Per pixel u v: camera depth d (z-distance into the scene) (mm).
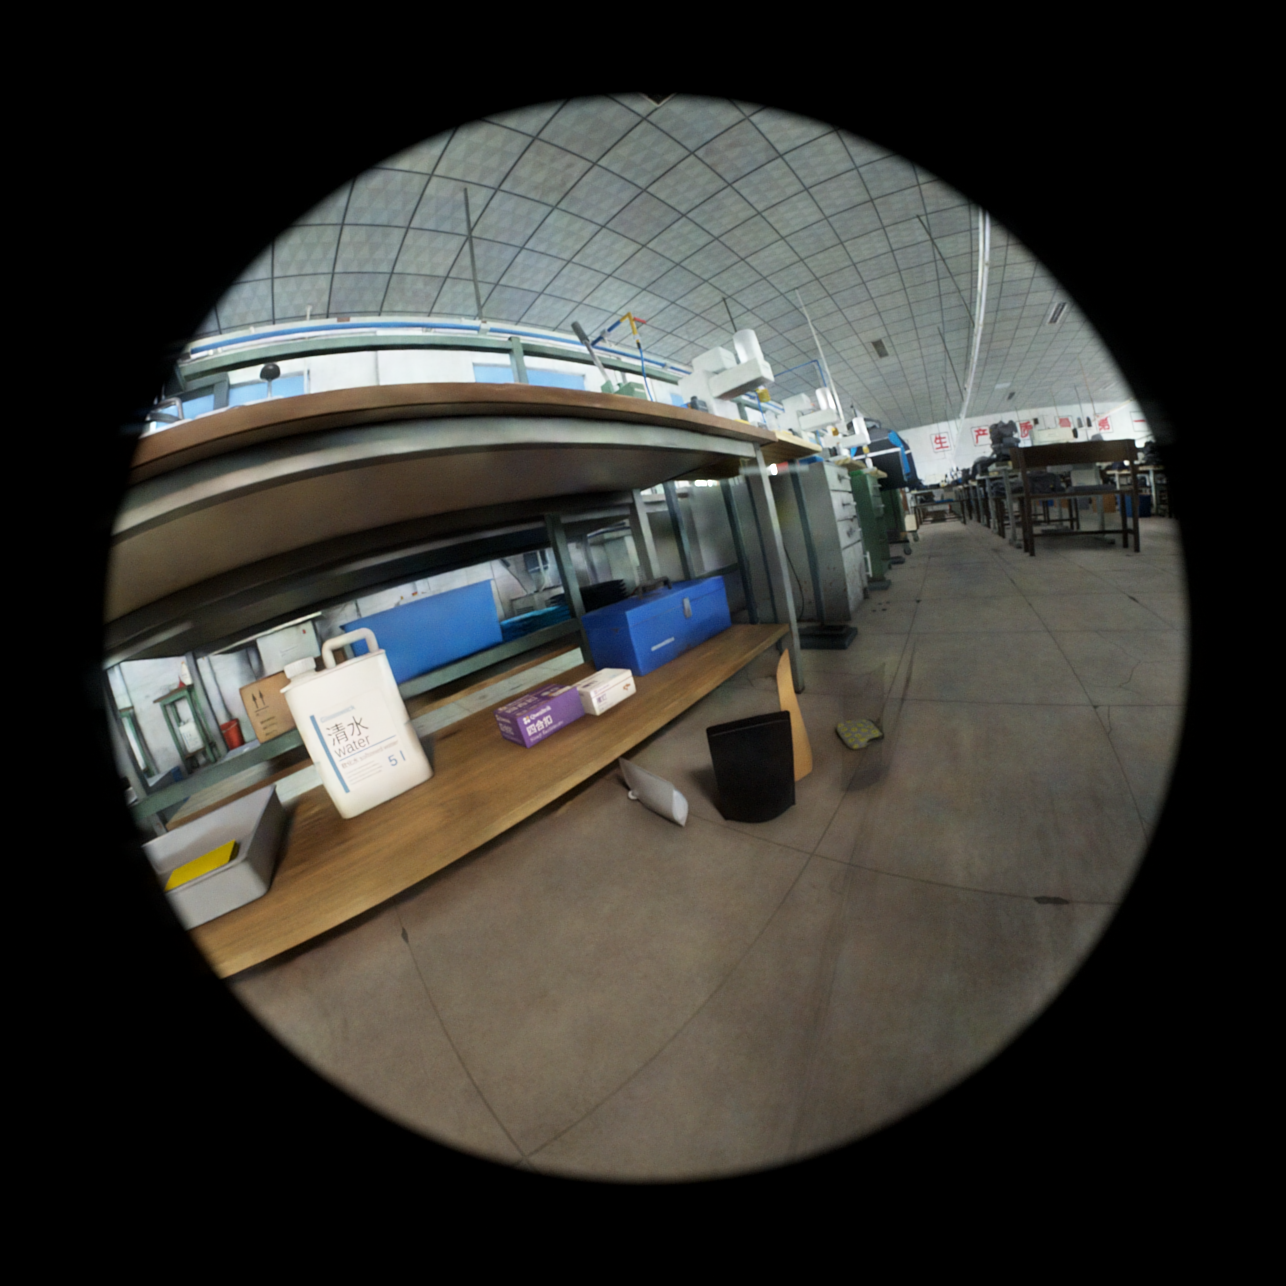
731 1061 221
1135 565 942
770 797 580
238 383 1724
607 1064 237
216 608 542
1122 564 1032
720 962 352
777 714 564
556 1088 207
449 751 666
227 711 1973
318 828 425
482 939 435
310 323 1001
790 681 715
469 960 393
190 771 1487
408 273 2068
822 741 771
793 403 2061
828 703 927
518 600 3888
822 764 693
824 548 1550
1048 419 8022
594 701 686
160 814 362
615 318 4061
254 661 2202
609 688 713
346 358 2511
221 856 297
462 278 2463
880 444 3367
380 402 277
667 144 1303
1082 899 183
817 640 1349
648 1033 273
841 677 1052
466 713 1632
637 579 4663
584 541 2301
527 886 549
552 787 477
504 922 470
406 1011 289
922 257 2478
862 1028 210
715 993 310
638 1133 153
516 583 4185
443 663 1251
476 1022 289
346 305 2043
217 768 476
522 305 3270
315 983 294
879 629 1353
